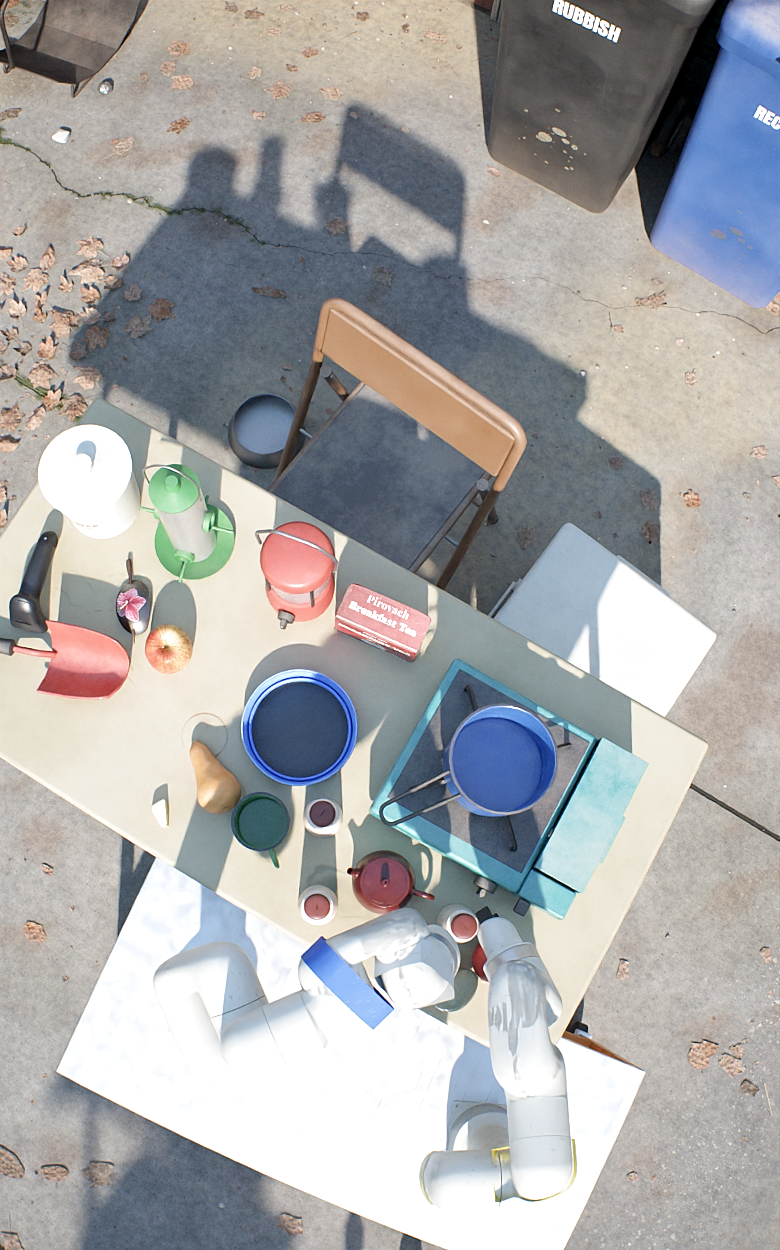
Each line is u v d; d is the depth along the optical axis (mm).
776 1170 2202
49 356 2549
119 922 2240
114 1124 2129
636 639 2142
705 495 2593
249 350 2594
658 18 1958
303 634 1694
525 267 2713
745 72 1963
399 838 1627
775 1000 2302
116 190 2686
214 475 1747
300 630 1695
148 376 2557
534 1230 1669
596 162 2529
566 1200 1686
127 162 2711
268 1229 2097
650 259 2753
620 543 2543
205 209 2688
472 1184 1252
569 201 2779
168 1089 1686
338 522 2021
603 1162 1707
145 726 1638
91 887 2254
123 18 2752
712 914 2342
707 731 2446
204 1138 1670
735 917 2344
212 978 1311
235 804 1583
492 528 2527
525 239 2736
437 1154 1321
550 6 2093
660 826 1662
